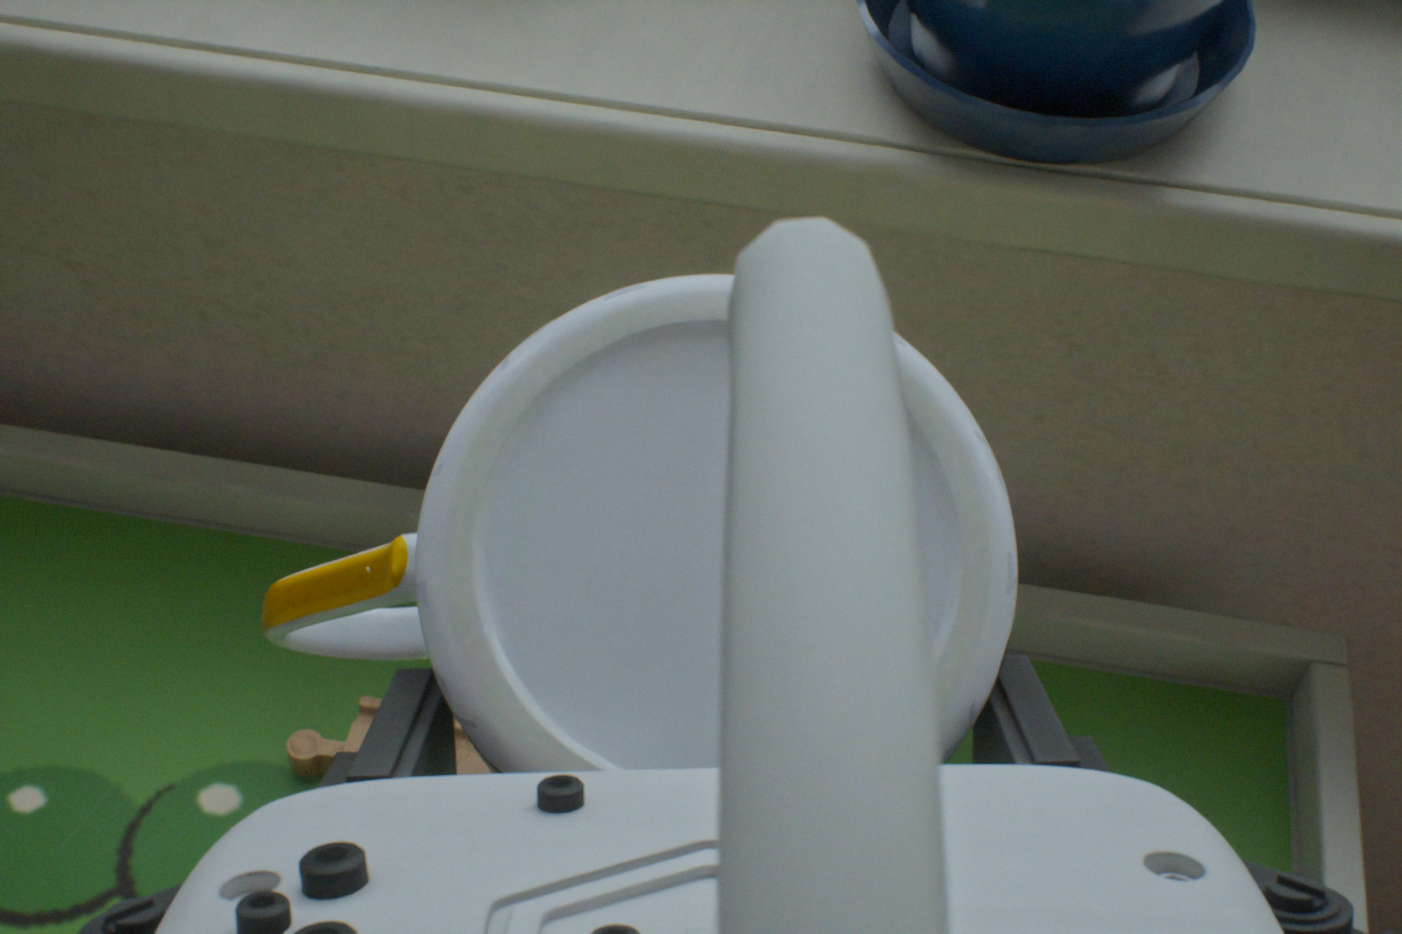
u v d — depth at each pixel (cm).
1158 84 50.6
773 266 7.4
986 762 24.4
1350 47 55.3
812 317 6.8
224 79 52.3
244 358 63.0
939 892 5.1
